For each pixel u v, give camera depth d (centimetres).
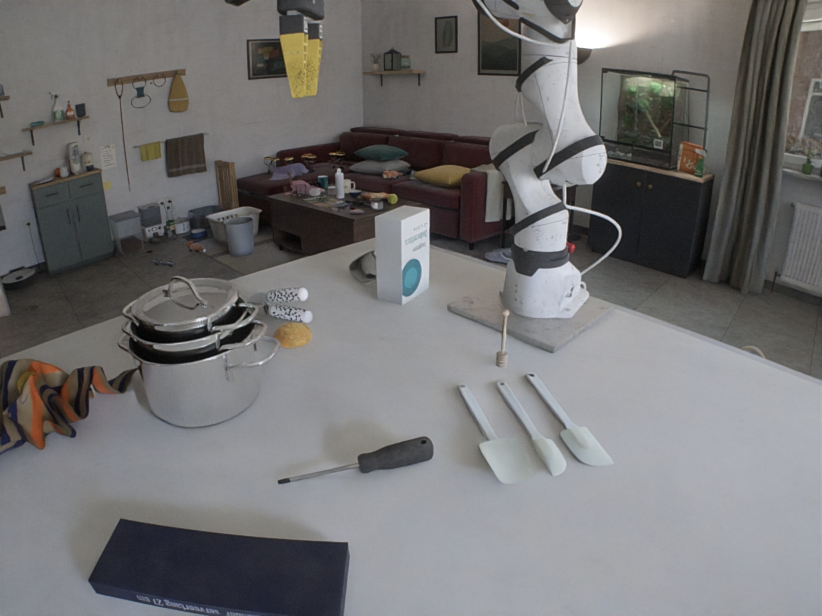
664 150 325.6
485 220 391.8
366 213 333.9
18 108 333.3
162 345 68.2
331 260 143.8
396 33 521.9
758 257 311.9
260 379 84.7
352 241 331.8
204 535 52.9
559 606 46.7
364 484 65.4
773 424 70.5
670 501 58.9
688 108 333.3
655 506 58.5
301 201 370.8
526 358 94.2
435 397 83.5
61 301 325.2
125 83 393.2
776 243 318.4
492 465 66.0
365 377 89.2
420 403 82.0
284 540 53.2
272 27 478.8
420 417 78.7
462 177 378.9
